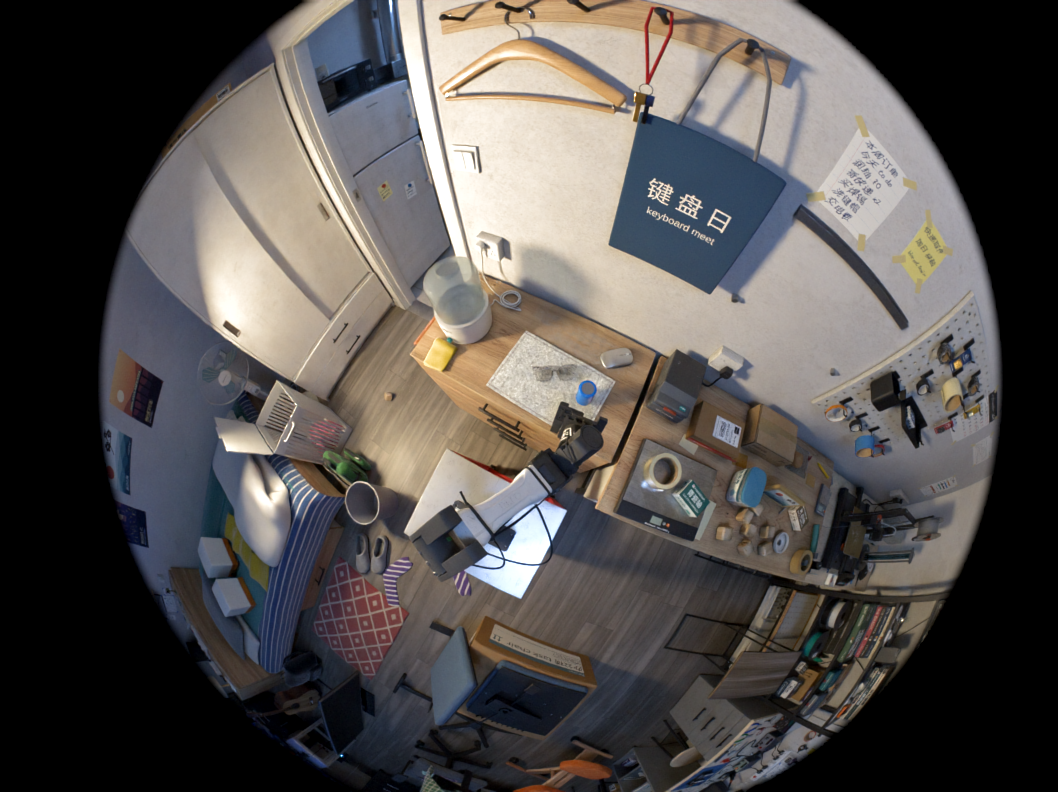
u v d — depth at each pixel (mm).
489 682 776
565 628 1215
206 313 540
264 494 799
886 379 356
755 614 1132
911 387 300
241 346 818
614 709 933
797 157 232
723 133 287
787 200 315
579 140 439
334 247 1187
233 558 700
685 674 1026
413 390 1700
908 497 505
